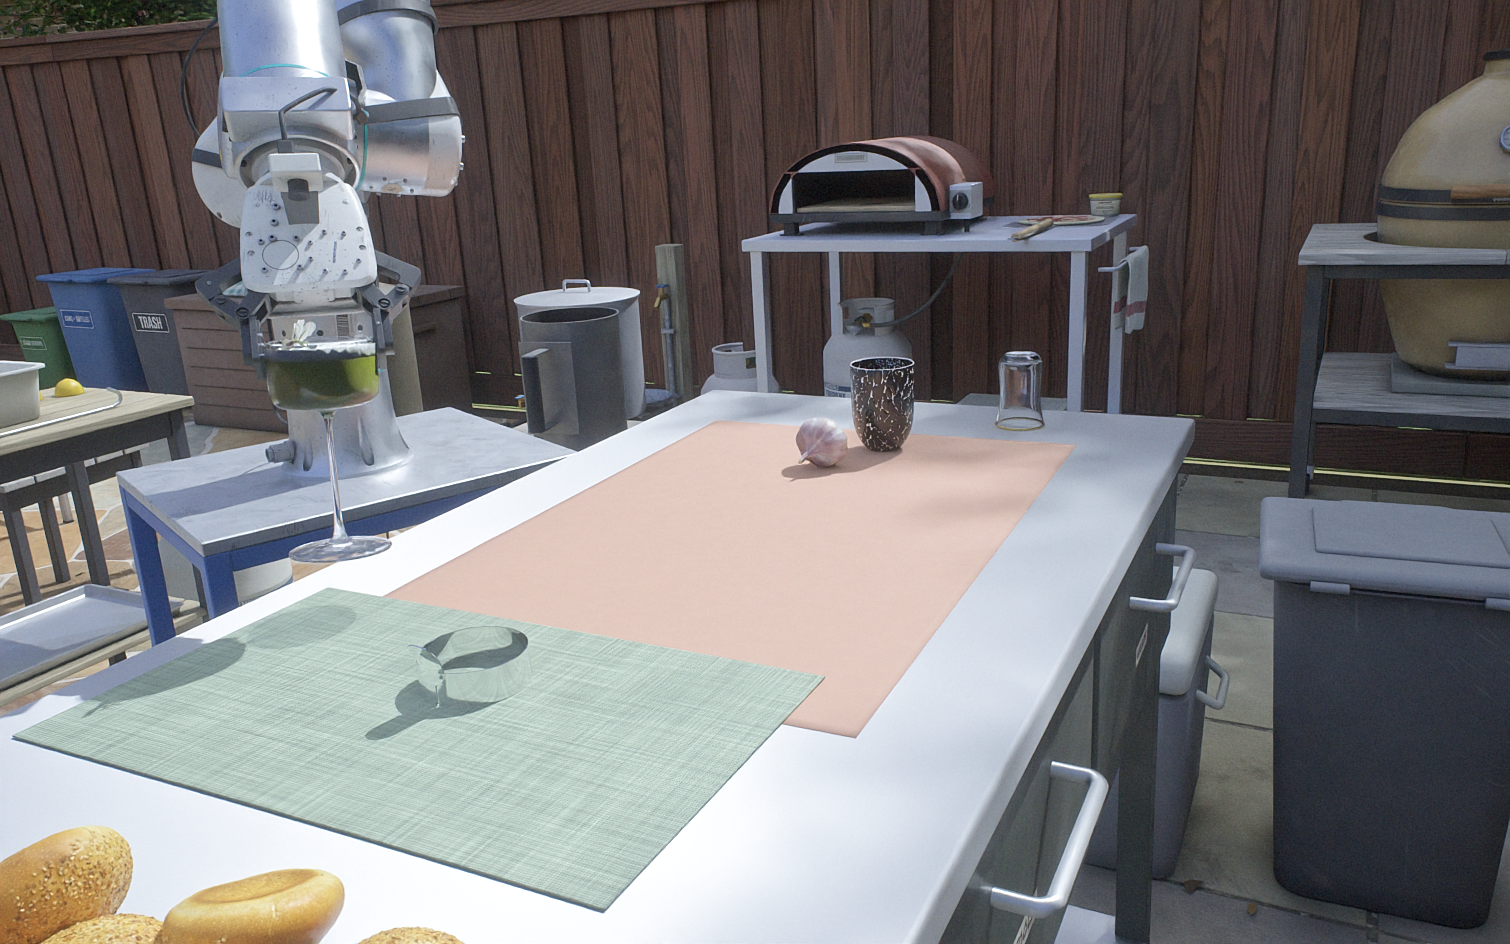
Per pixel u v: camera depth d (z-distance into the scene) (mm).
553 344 2230
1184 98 4016
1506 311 3010
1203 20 3941
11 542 3135
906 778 690
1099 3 4056
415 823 669
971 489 1201
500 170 5371
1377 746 1828
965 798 667
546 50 5073
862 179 4219
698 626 909
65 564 3688
